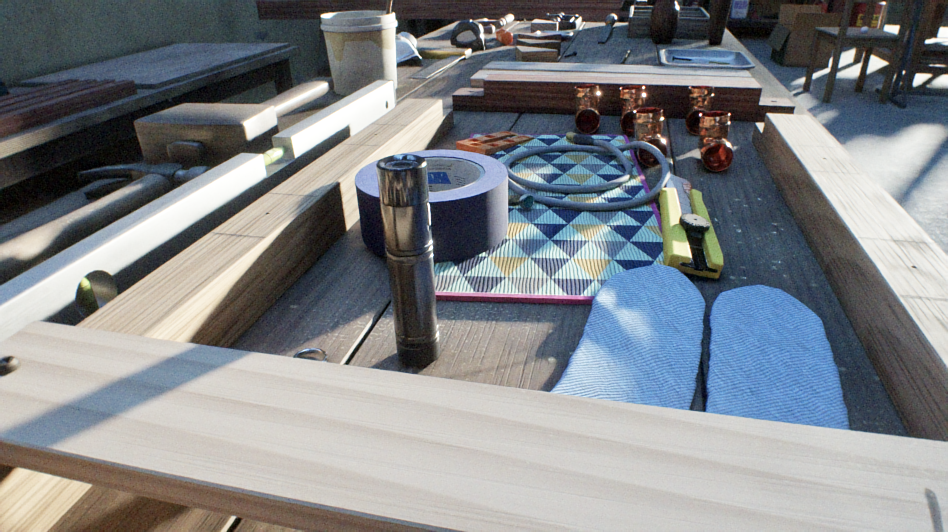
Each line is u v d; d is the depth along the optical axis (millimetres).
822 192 440
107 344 256
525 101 824
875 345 328
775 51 5417
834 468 189
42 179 2255
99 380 234
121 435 207
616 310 369
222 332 346
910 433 280
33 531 234
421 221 295
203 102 2243
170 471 193
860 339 349
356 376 235
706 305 388
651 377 319
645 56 1232
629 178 577
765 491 182
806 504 178
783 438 202
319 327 372
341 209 483
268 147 646
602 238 467
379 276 428
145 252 396
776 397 303
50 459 204
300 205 431
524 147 677
